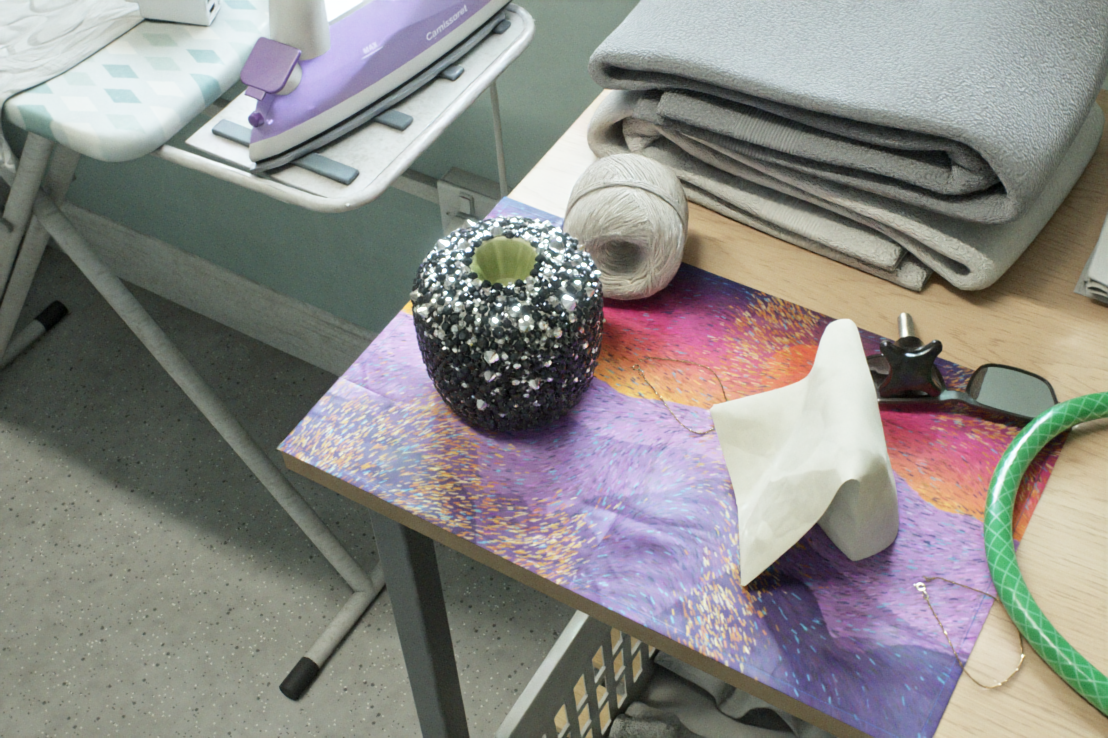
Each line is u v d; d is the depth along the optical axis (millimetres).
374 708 1695
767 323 932
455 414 890
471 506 841
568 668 1297
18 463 1974
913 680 752
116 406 2038
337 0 1024
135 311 1592
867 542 791
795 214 970
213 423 1661
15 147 2141
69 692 1727
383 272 1837
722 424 844
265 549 1858
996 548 787
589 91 1413
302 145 1024
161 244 2093
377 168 1021
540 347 813
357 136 1047
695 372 906
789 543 766
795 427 833
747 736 1501
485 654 1739
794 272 964
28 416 2032
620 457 861
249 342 2114
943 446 857
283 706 1702
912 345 865
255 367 2079
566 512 835
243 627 1779
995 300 939
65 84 1063
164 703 1711
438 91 1080
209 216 1975
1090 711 737
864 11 954
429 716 1156
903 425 869
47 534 1889
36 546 1877
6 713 1711
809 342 919
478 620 1772
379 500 858
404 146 1037
